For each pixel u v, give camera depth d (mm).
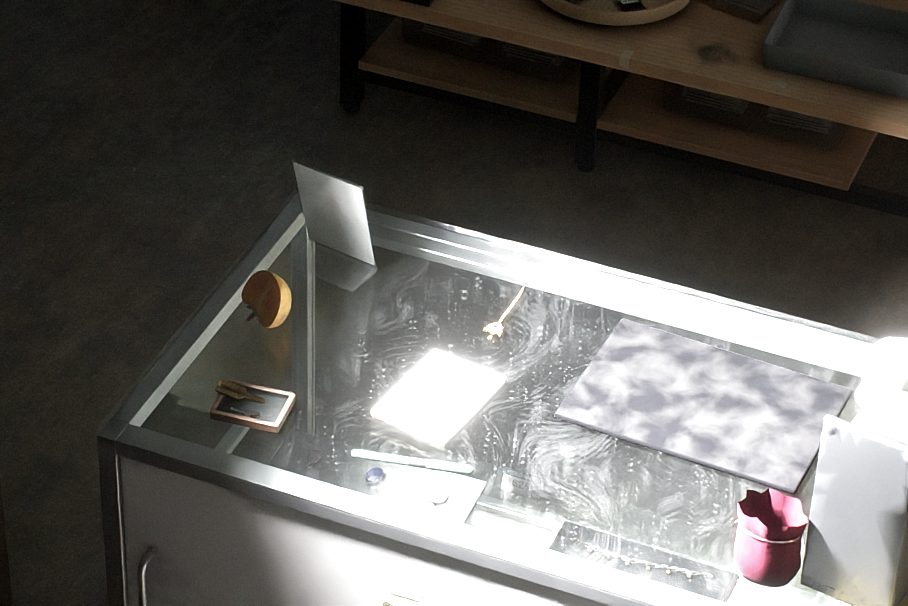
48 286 4784
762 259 4927
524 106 5106
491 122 5276
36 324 4692
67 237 4909
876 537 2725
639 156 5195
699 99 5096
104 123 5225
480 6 4662
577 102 5105
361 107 5304
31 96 5296
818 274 4895
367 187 5075
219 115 5263
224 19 5563
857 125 4431
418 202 5040
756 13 4665
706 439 3000
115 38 5487
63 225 4939
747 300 4822
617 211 5038
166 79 5365
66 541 4234
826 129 5038
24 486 4339
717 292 4838
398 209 5019
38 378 4568
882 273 4904
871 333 4754
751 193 5103
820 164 4959
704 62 4535
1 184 5041
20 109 5256
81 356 4622
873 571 2752
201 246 4900
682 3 4638
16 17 5541
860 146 5013
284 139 5201
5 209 4975
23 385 4552
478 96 5136
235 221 4969
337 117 5271
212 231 4940
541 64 5214
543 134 5247
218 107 5286
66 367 4596
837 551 2766
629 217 5023
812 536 2774
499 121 5280
